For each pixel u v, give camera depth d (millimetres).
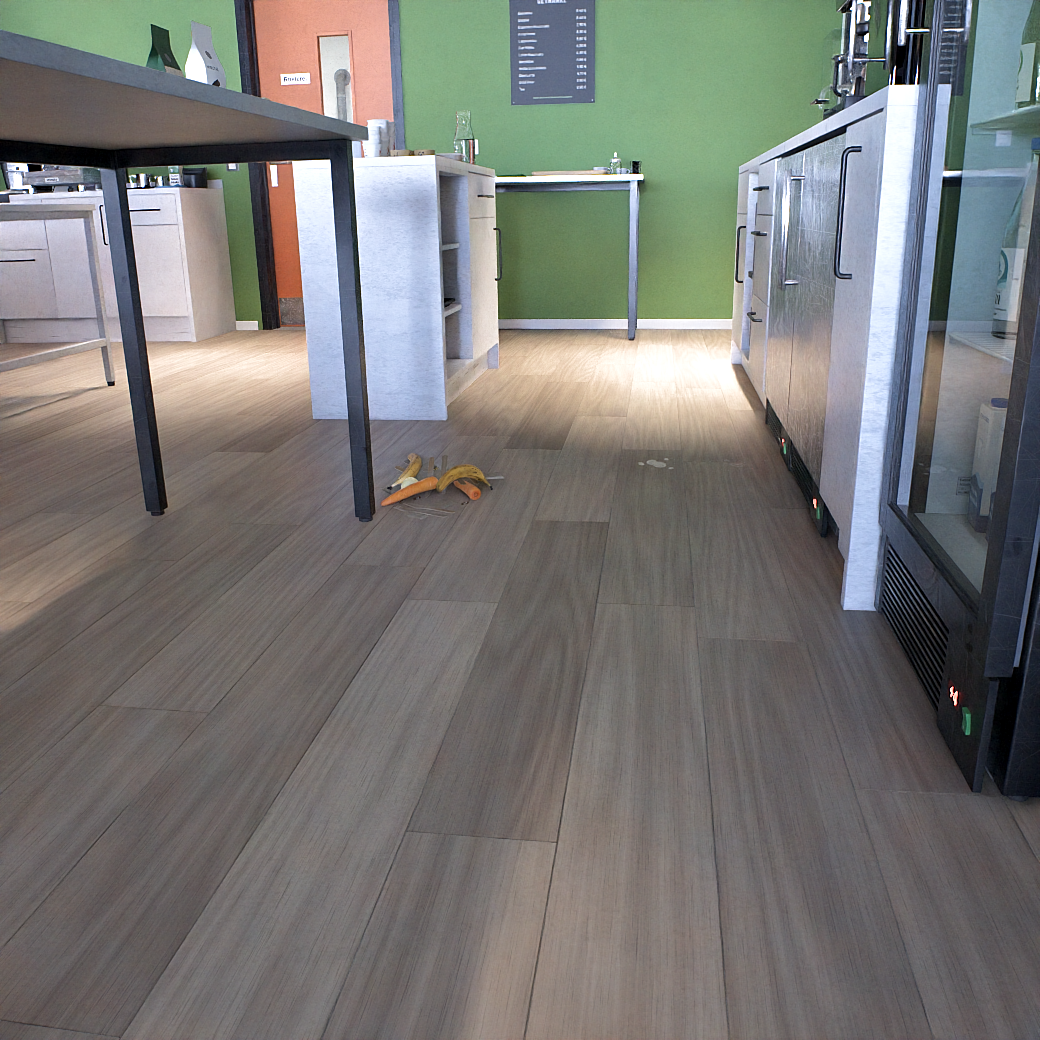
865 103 1639
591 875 1060
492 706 1431
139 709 1436
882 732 1336
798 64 5326
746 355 3856
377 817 1170
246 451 3012
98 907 1017
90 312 5759
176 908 1015
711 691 1462
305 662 1582
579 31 5427
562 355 4878
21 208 3583
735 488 2518
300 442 3117
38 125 1529
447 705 1436
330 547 2127
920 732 1333
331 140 2027
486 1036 850
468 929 982
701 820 1152
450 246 3582
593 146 5622
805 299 2317
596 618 1733
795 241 2505
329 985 910
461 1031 856
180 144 2031
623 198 5691
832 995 885
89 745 1337
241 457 2938
